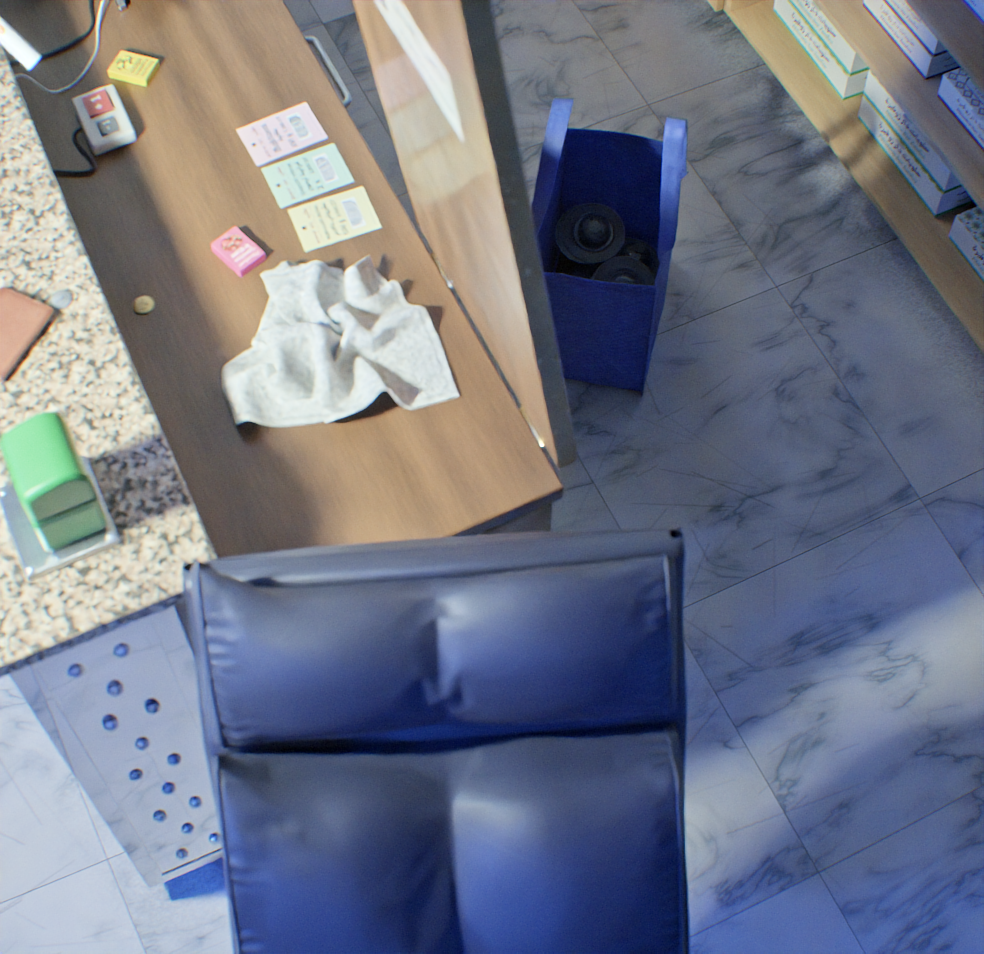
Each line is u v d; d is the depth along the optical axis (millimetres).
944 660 2778
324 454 2050
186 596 1736
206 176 2267
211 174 2269
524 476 2034
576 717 1748
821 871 2600
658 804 1717
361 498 2020
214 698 1713
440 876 1731
